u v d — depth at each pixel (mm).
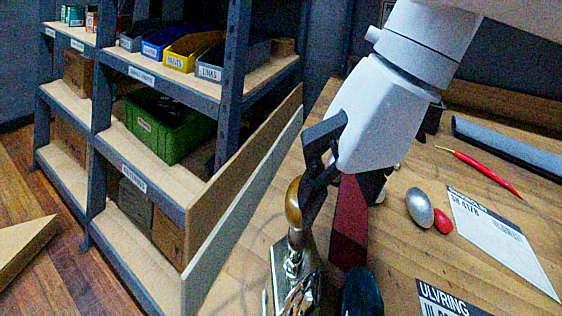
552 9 59
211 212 330
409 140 147
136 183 502
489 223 247
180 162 543
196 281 292
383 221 236
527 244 228
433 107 408
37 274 561
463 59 587
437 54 115
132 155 548
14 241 572
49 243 627
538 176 335
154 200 469
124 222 627
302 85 780
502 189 301
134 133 616
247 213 415
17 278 549
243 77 397
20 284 539
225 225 351
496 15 77
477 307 173
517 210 269
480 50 570
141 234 602
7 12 998
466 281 191
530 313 174
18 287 534
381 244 213
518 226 247
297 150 332
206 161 556
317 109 467
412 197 245
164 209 452
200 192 313
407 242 217
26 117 1092
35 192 767
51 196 760
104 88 616
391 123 124
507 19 75
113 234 594
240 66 383
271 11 879
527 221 256
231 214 366
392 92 119
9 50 1017
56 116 871
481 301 178
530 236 238
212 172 515
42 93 805
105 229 604
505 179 321
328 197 258
